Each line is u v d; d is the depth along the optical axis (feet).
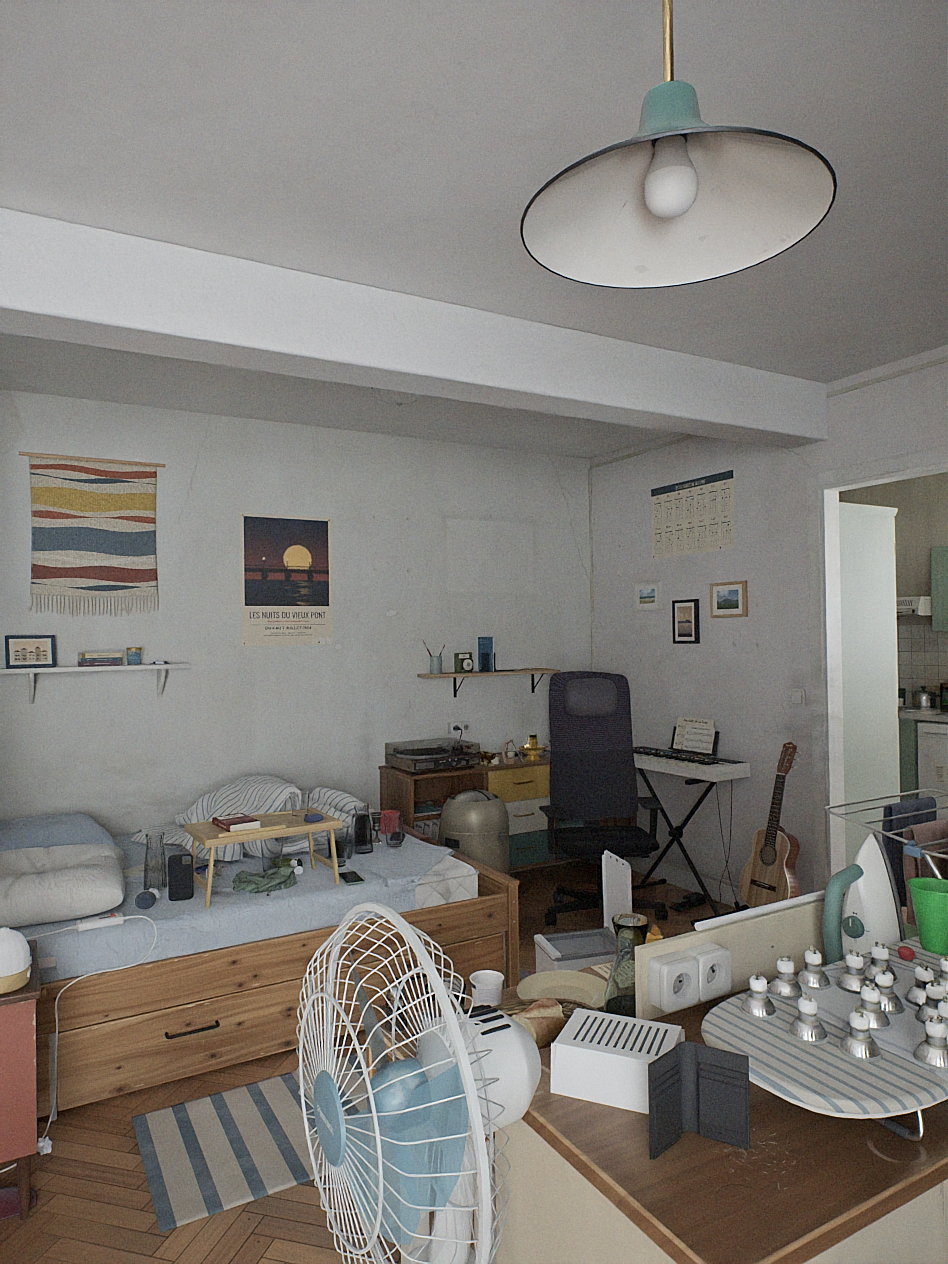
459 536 16.059
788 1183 2.954
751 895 12.898
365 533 15.081
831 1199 2.868
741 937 4.556
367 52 5.321
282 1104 8.360
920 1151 3.124
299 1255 6.325
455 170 6.682
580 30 5.156
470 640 16.146
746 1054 3.306
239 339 8.113
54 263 7.310
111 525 12.887
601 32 5.176
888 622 13.626
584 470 17.603
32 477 12.356
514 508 16.703
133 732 13.064
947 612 18.075
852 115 6.048
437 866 10.705
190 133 6.141
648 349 10.760
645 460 16.164
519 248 8.044
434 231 7.681
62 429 12.625
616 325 10.086
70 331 7.698
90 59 5.346
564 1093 3.542
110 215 7.304
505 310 9.569
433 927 10.201
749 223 3.232
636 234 3.381
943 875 6.908
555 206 3.064
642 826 16.340
